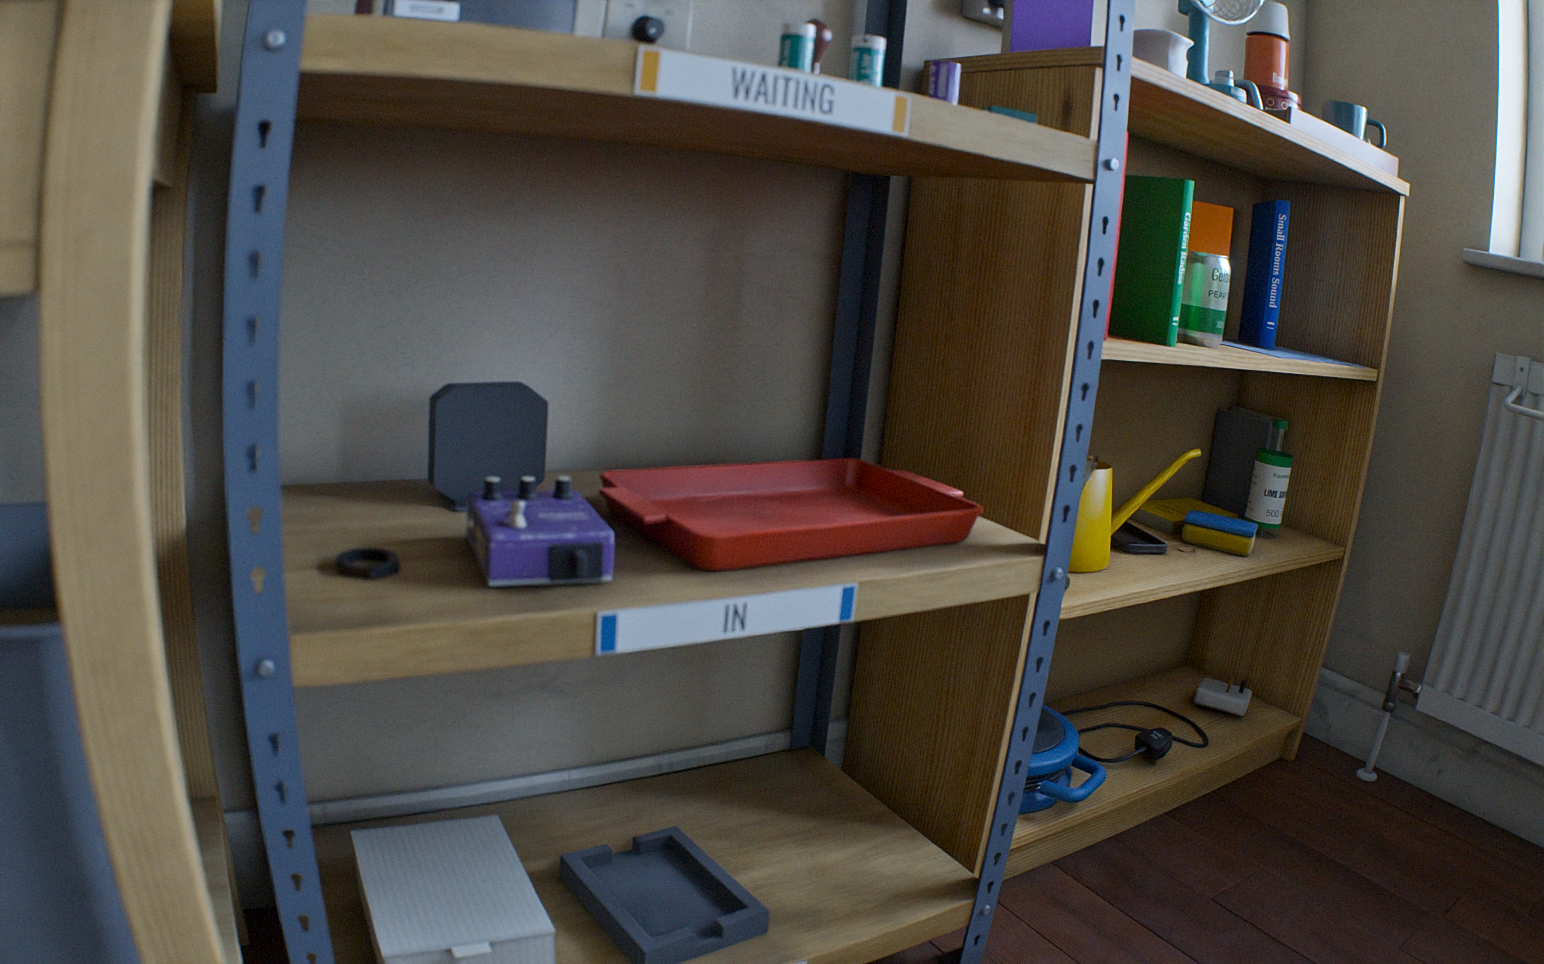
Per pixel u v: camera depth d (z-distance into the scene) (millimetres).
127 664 362
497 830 926
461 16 628
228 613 920
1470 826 1348
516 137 961
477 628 653
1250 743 1484
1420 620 1514
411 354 964
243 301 519
